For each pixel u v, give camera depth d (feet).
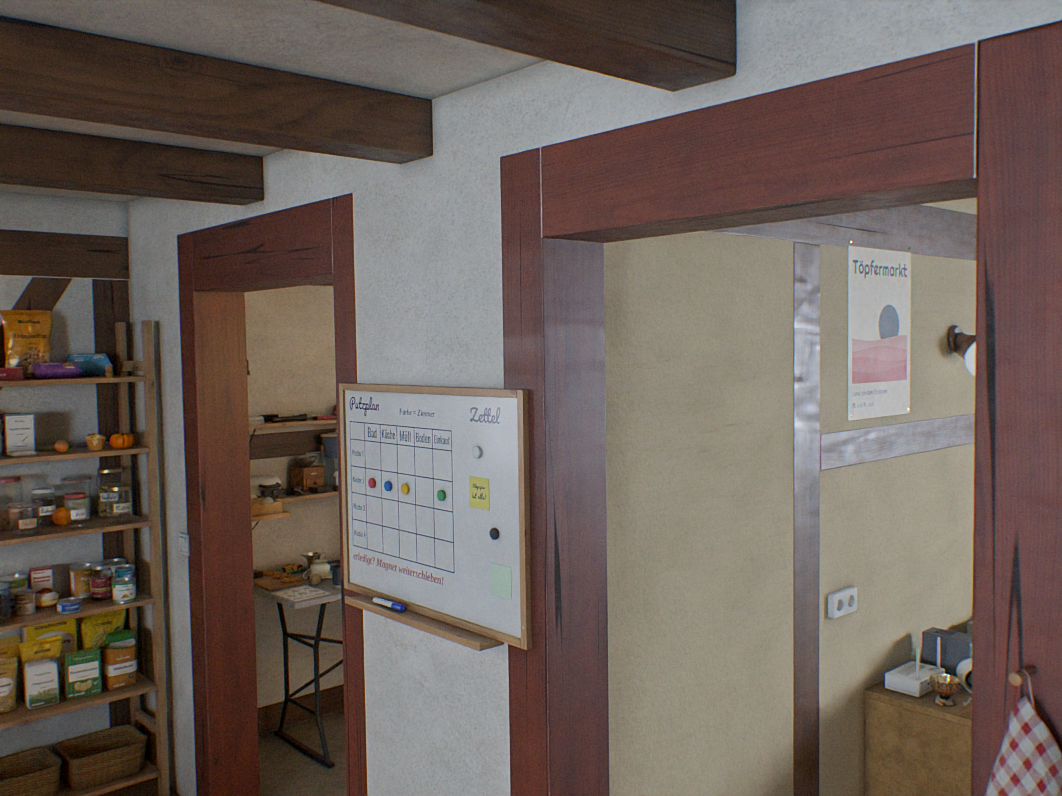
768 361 9.230
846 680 10.389
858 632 10.529
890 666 11.037
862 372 10.404
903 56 4.907
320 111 7.206
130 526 12.229
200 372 11.721
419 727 8.469
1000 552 4.665
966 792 9.834
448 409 7.864
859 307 10.319
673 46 5.273
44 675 11.814
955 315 11.866
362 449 8.878
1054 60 4.380
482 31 4.796
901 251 10.896
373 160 8.068
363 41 6.367
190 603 12.163
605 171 6.482
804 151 5.351
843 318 10.117
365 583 8.951
